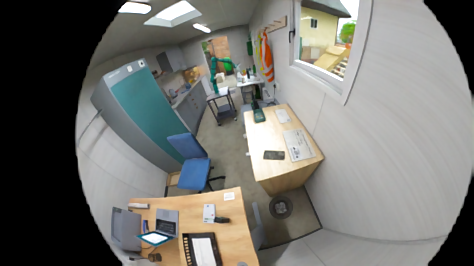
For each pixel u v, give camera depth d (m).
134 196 0.523
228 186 1.364
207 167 1.099
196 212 0.545
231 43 2.502
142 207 0.408
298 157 0.693
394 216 0.192
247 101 2.924
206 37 2.057
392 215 0.202
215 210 0.576
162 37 0.820
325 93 0.523
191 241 0.386
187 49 2.058
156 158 1.019
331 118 0.537
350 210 0.470
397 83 0.167
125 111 0.434
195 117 2.092
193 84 2.162
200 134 2.111
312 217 1.052
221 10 0.874
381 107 0.247
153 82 0.840
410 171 0.163
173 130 1.294
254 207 1.145
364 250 0.231
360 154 0.385
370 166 0.335
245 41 2.595
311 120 0.762
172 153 1.173
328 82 0.497
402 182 0.188
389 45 0.135
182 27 0.909
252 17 1.464
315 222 1.004
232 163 1.624
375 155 0.306
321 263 0.300
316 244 0.567
